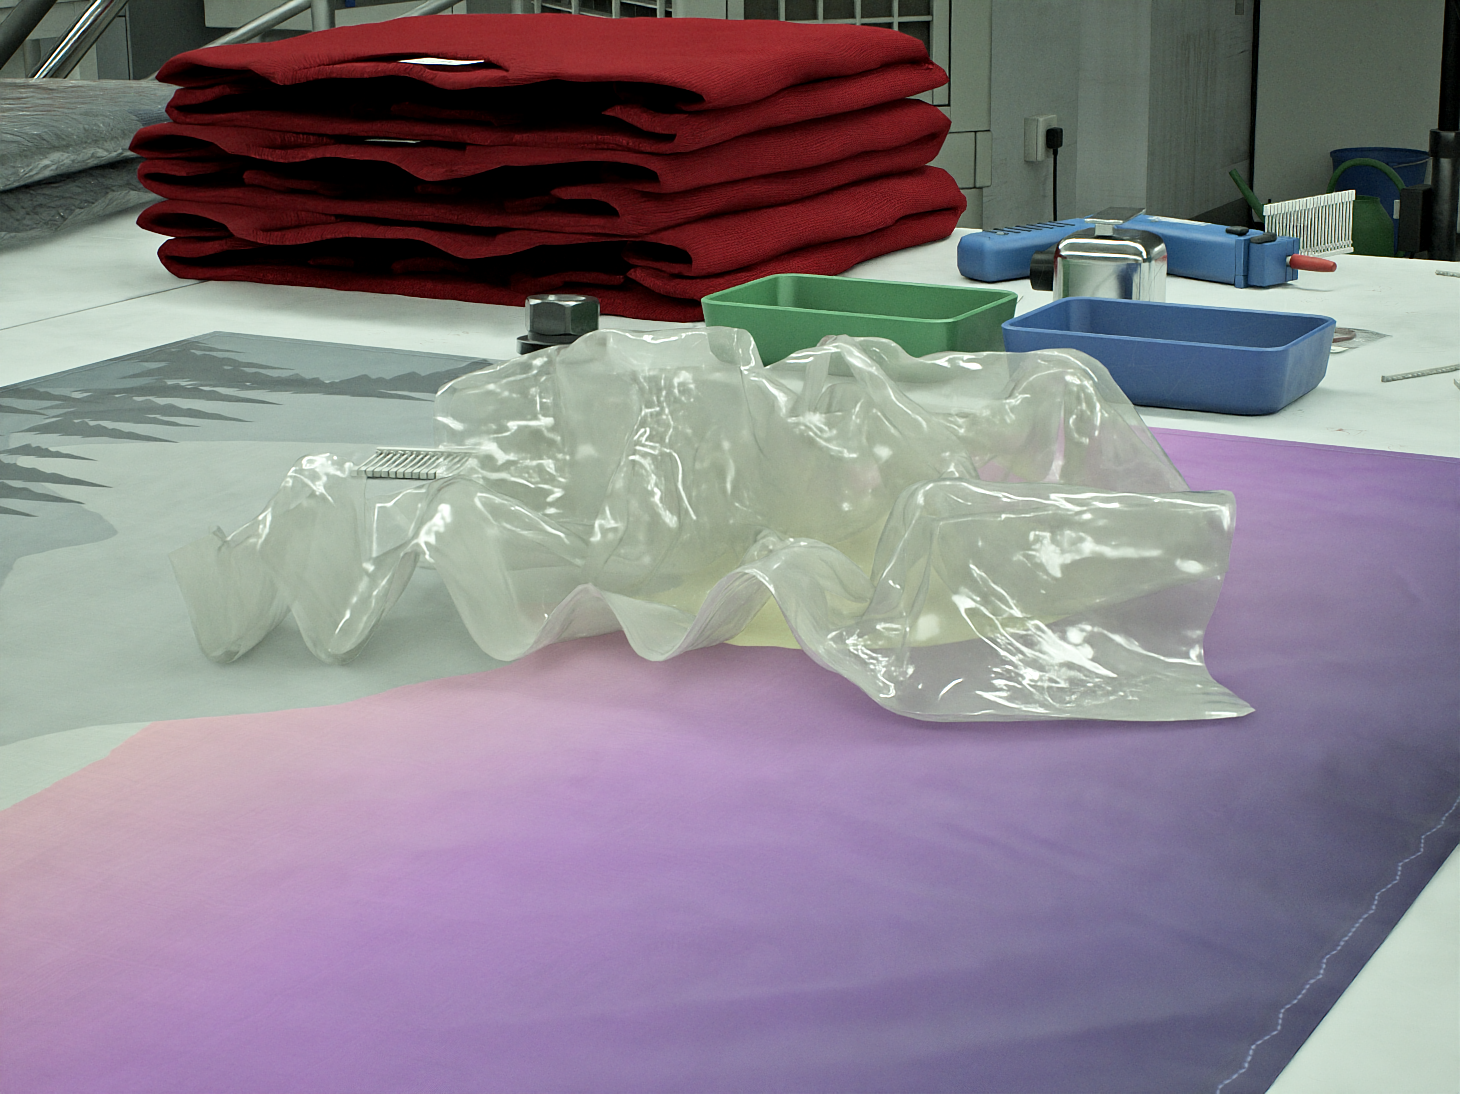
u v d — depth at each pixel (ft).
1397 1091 1.733
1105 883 2.062
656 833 2.172
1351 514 3.128
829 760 2.334
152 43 25.306
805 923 1.993
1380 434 3.534
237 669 2.604
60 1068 1.778
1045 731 2.401
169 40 25.509
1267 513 3.137
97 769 2.335
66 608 2.810
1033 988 1.880
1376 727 2.403
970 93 13.953
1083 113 22.426
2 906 2.044
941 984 1.888
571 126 4.493
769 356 3.955
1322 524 3.086
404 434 3.579
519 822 2.198
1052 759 2.331
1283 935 1.963
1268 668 2.570
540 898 2.044
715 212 4.537
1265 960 1.921
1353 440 3.503
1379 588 2.827
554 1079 1.752
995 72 17.300
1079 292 4.113
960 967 1.915
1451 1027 1.823
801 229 4.568
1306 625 2.703
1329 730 2.396
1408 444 3.478
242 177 4.797
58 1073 1.771
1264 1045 1.790
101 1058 1.792
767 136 4.625
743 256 4.432
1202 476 3.312
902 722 2.429
